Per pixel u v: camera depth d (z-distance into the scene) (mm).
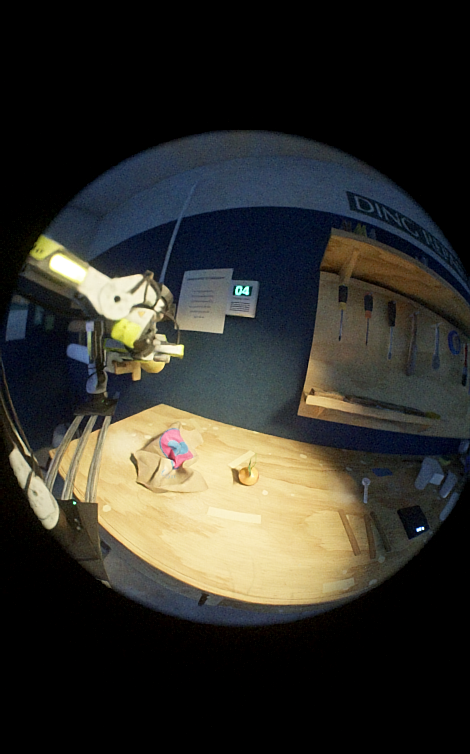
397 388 500
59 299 899
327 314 545
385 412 434
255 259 607
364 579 84
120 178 397
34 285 510
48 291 726
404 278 349
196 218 636
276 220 548
